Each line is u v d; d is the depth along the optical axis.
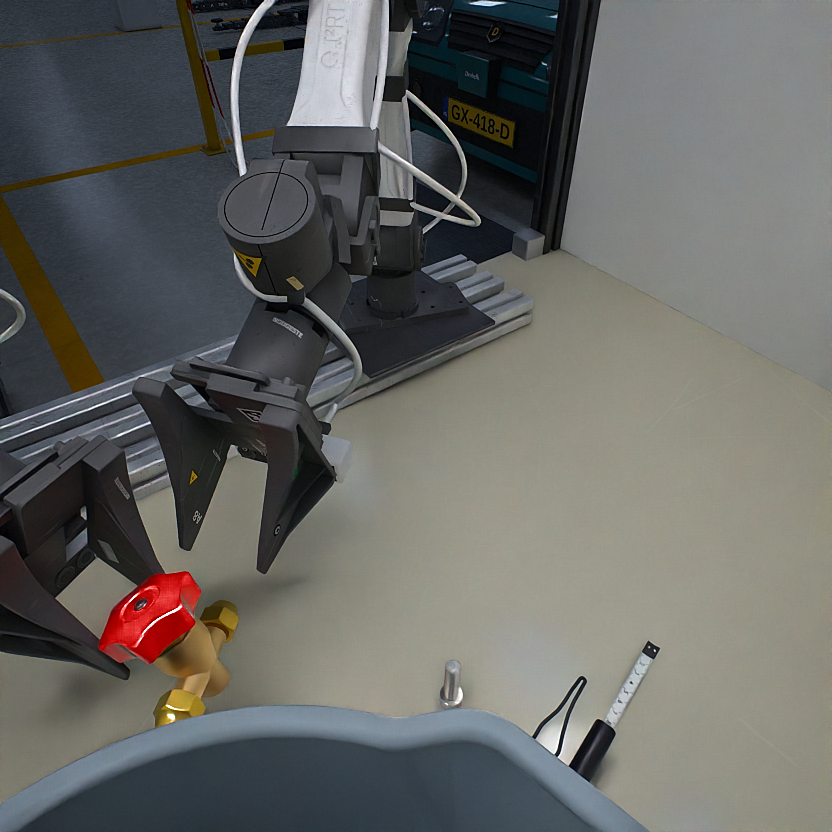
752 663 0.513
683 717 0.480
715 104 0.752
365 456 0.688
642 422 0.732
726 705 0.487
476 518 0.624
